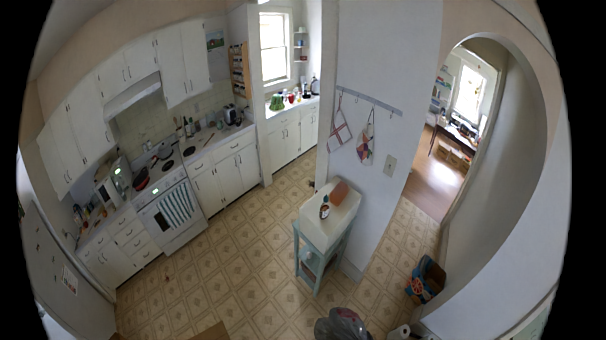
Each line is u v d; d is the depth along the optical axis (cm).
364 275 161.1
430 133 410.8
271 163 256.8
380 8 56.5
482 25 19.8
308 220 99.6
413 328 104.0
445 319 72.5
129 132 129.0
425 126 445.5
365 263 137.2
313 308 142.1
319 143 128.6
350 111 98.3
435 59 47.3
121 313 92.2
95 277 73.9
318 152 133.3
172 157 160.7
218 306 138.7
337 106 104.6
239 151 205.8
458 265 96.5
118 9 56.9
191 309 130.5
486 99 236.5
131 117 125.7
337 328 74.8
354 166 112.1
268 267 173.8
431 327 86.4
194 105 188.7
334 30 80.4
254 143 218.7
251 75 171.8
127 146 131.5
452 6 28.4
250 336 121.6
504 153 56.9
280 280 163.5
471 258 77.1
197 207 180.2
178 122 180.2
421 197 233.0
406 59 59.1
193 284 150.9
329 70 95.7
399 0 47.2
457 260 102.9
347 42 79.9
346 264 159.0
